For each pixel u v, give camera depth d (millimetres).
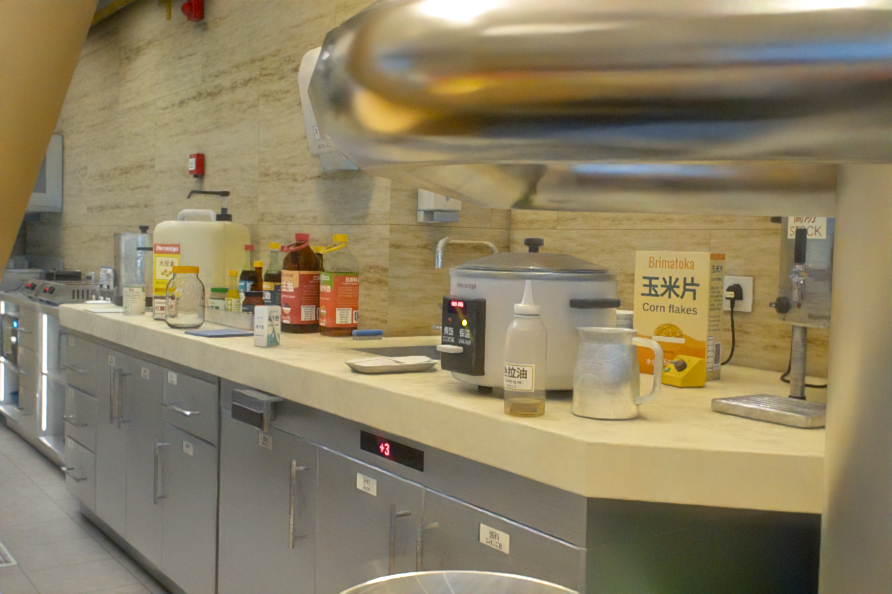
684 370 2040
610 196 140
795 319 1803
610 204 142
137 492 3285
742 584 1707
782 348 2365
